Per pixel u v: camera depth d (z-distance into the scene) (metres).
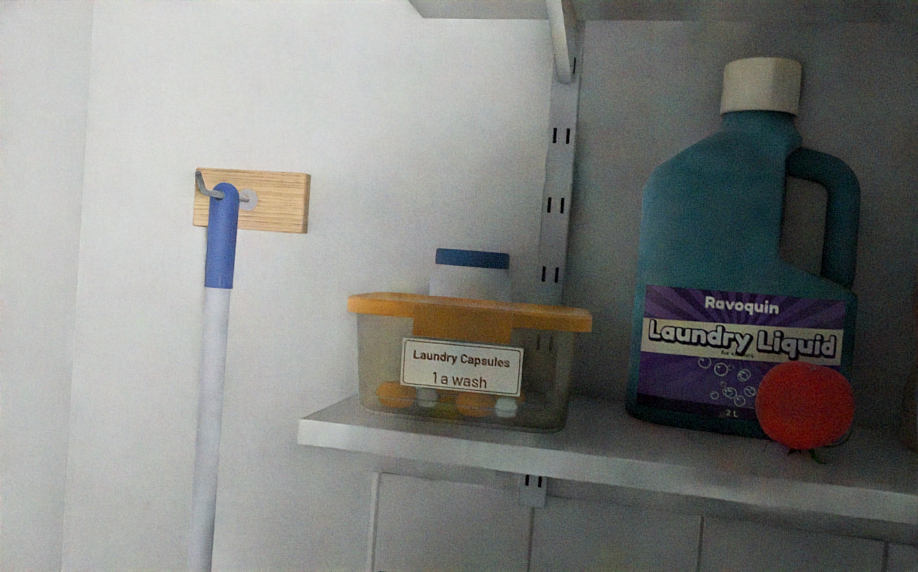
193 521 0.818
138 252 0.914
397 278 0.849
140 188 0.912
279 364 0.880
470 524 0.832
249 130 0.881
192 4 0.893
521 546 0.821
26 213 0.845
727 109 0.671
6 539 0.856
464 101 0.829
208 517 0.819
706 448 0.597
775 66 0.649
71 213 0.912
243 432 0.891
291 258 0.874
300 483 0.878
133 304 0.917
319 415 0.611
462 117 0.830
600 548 0.804
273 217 0.859
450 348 0.605
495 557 0.827
